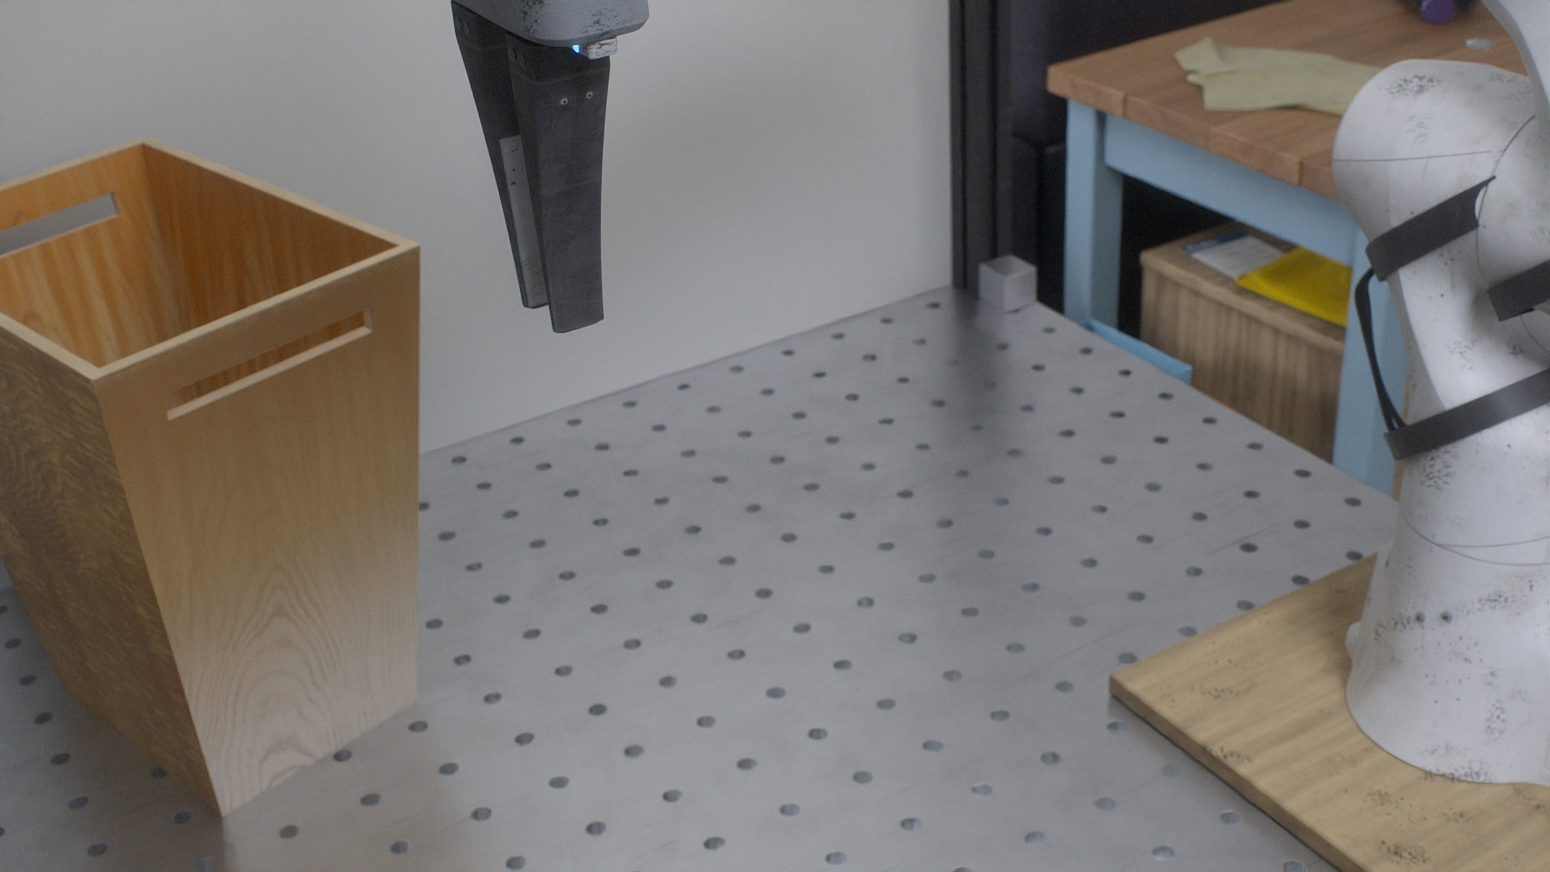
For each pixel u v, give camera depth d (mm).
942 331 1636
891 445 1466
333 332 1113
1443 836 1020
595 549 1358
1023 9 2591
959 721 1160
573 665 1235
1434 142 947
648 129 1482
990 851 1056
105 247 1204
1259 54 2437
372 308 1025
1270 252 2512
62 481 1022
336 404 1037
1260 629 1198
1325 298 2364
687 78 1481
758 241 1583
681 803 1107
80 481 999
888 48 1572
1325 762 1081
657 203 1515
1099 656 1210
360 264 1010
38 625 1213
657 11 1443
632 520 1390
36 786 1154
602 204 1488
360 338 1028
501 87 631
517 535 1381
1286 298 2376
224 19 1270
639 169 1493
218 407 975
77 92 1238
